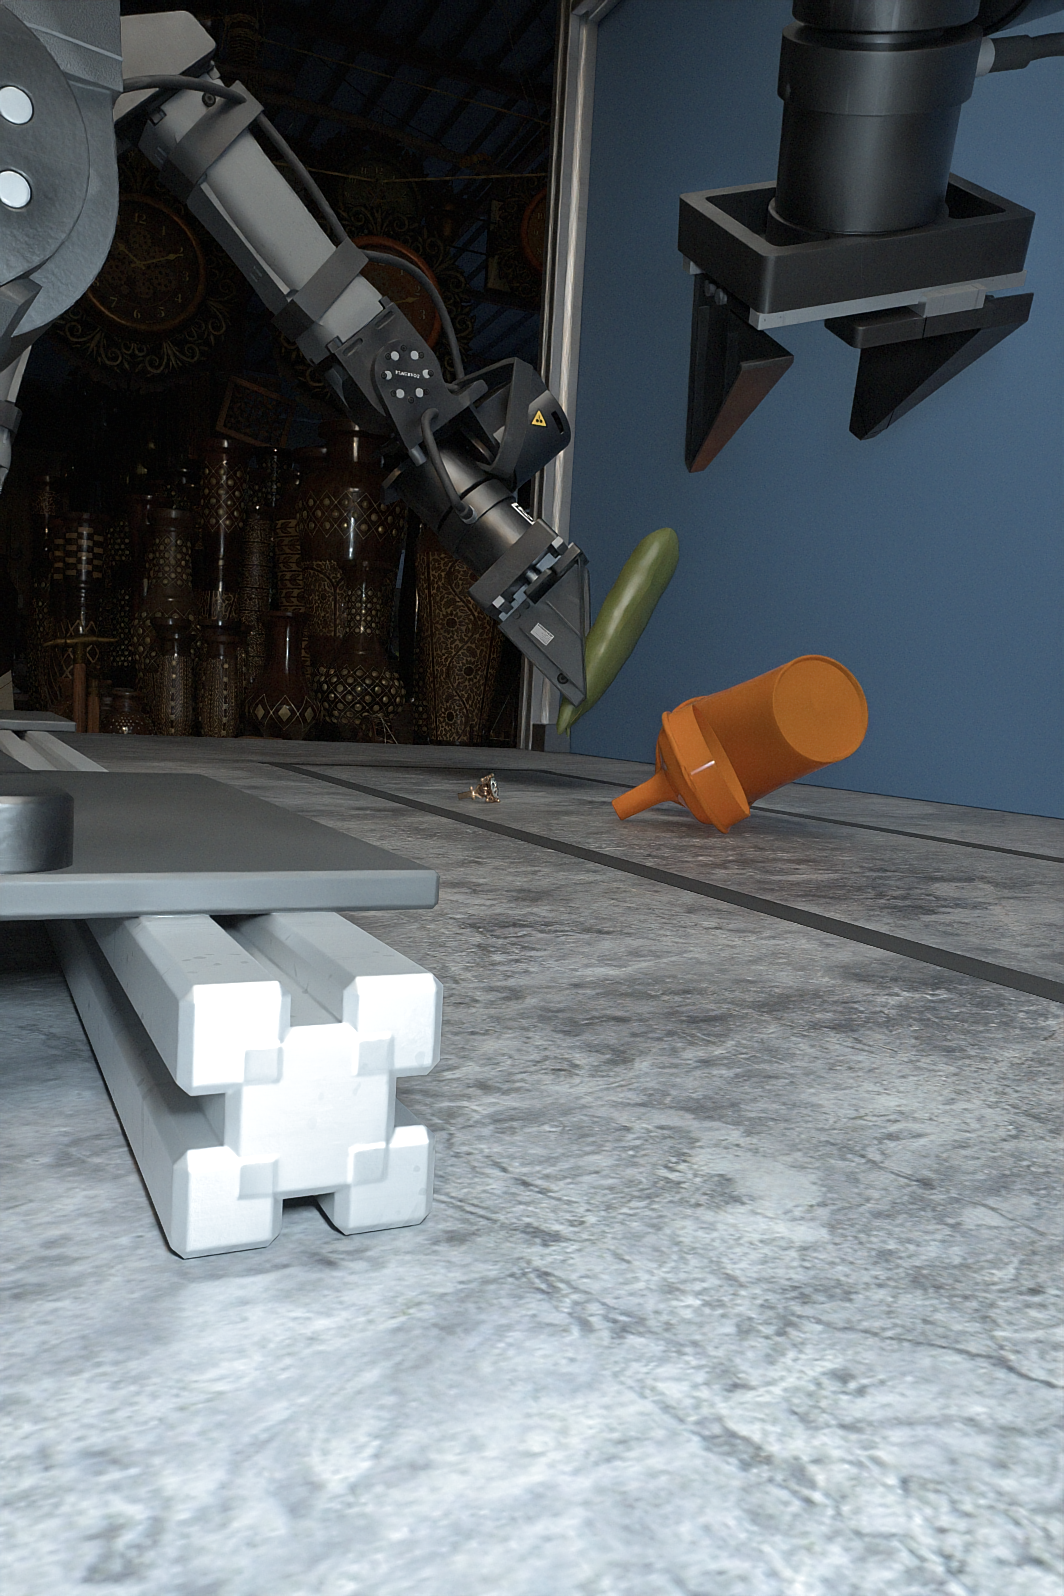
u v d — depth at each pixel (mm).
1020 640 893
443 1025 230
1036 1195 162
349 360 800
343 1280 128
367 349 805
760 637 1178
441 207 4280
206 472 3107
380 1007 136
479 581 817
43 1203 143
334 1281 128
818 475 1103
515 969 282
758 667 1180
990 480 921
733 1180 162
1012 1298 133
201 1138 133
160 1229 138
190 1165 129
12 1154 157
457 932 322
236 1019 129
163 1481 95
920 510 987
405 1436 102
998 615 912
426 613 2800
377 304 804
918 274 400
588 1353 117
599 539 1472
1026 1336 125
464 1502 94
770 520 1166
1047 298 876
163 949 145
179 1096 146
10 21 199
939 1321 127
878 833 673
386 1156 138
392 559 2936
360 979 136
